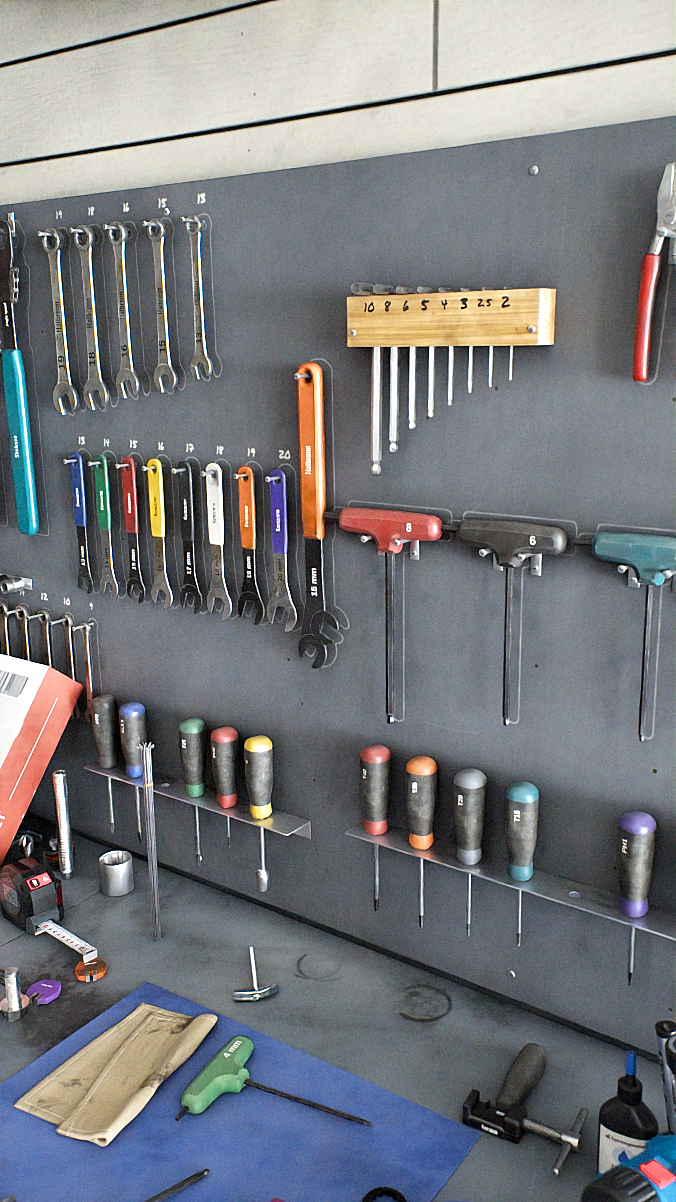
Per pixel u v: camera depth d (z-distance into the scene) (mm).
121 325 1308
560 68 968
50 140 1371
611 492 998
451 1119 1036
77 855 1573
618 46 935
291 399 1200
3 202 1449
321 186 1120
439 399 1087
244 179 1177
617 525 1002
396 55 1061
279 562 1240
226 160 1212
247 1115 1043
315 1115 1041
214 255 1224
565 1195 946
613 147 935
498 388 1046
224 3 1170
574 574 1038
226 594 1301
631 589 1006
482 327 1010
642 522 987
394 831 1224
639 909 1032
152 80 1251
